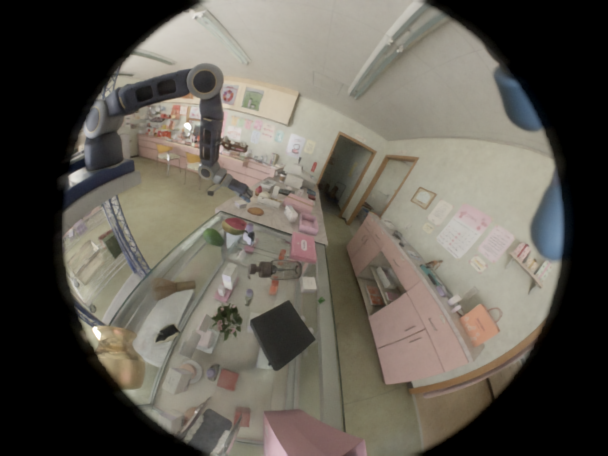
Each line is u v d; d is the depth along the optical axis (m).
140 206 1.154
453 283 0.837
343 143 4.858
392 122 1.724
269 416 0.104
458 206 0.973
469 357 0.300
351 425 0.394
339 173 5.557
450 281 0.871
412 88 0.799
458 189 0.992
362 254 1.805
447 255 0.983
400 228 1.724
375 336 1.049
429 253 1.189
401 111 1.298
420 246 1.329
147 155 2.159
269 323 0.252
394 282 1.497
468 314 0.501
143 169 1.791
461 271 0.802
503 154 0.484
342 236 2.850
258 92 1.927
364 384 0.706
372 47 0.542
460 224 0.921
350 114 2.219
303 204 0.932
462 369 0.390
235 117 2.295
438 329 0.581
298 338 0.246
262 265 0.350
